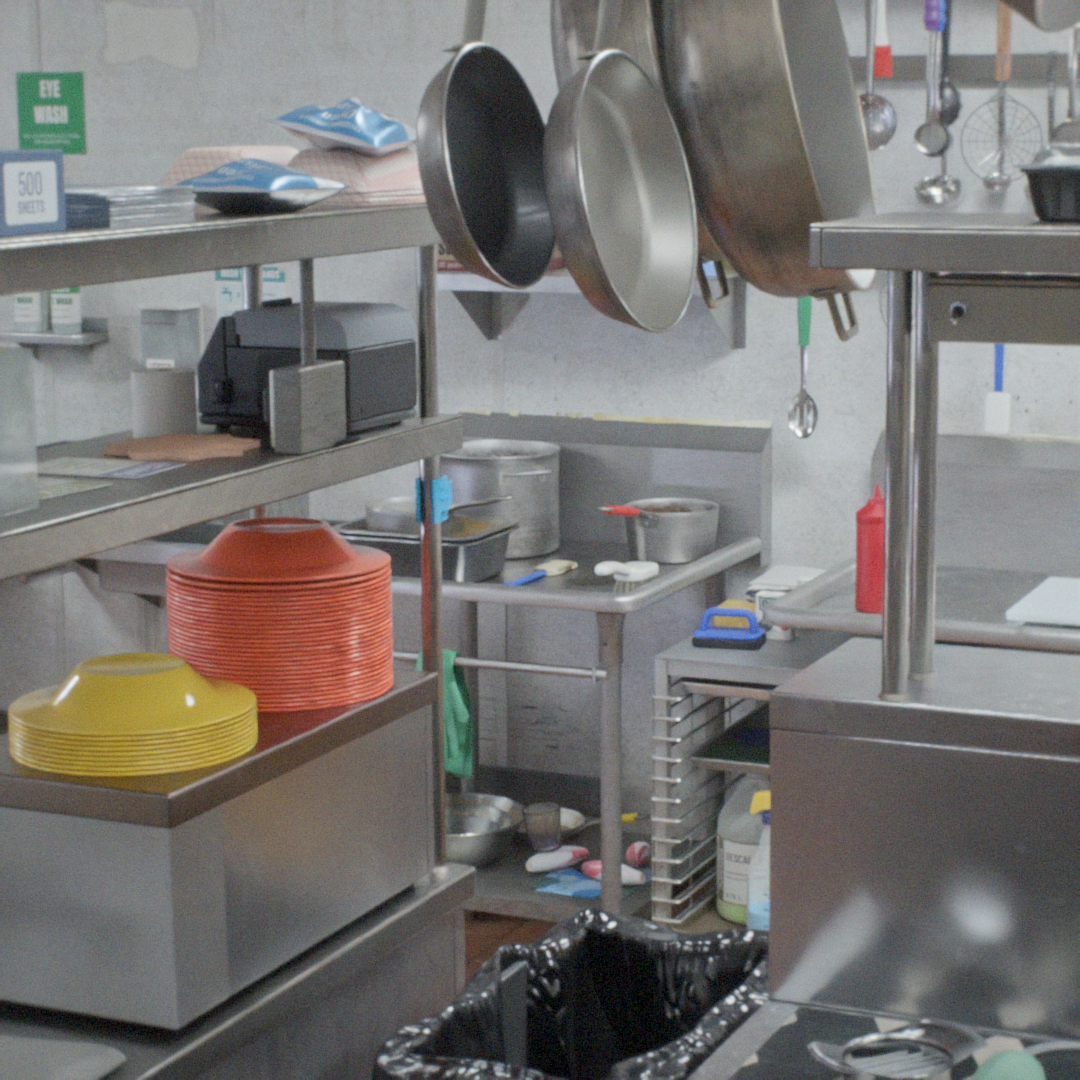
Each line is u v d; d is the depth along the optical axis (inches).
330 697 110.62
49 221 89.87
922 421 99.88
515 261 97.34
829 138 114.13
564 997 117.40
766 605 180.21
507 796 224.47
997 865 96.95
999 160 196.37
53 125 233.98
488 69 96.41
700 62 98.68
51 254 87.19
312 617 109.70
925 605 101.15
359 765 111.48
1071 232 87.51
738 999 111.46
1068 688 99.80
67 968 100.63
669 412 212.81
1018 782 96.05
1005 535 199.47
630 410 214.29
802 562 209.99
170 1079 97.10
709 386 210.91
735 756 190.14
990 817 96.75
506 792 224.44
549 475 207.21
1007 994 97.64
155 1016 99.17
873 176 202.05
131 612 239.38
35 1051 96.25
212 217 101.04
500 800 209.35
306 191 104.37
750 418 209.84
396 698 113.84
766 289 104.83
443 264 210.66
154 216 95.87
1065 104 194.72
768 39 97.54
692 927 190.44
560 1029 117.07
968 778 96.87
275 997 104.24
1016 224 90.04
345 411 109.44
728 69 98.16
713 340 210.09
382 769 113.54
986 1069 89.03
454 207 90.94
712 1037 106.50
